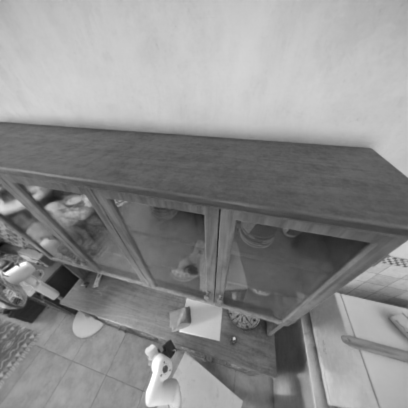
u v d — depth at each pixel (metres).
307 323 1.117
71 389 1.497
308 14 0.362
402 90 0.402
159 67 0.496
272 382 1.503
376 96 0.421
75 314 1.937
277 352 1.502
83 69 0.554
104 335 1.786
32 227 0.812
